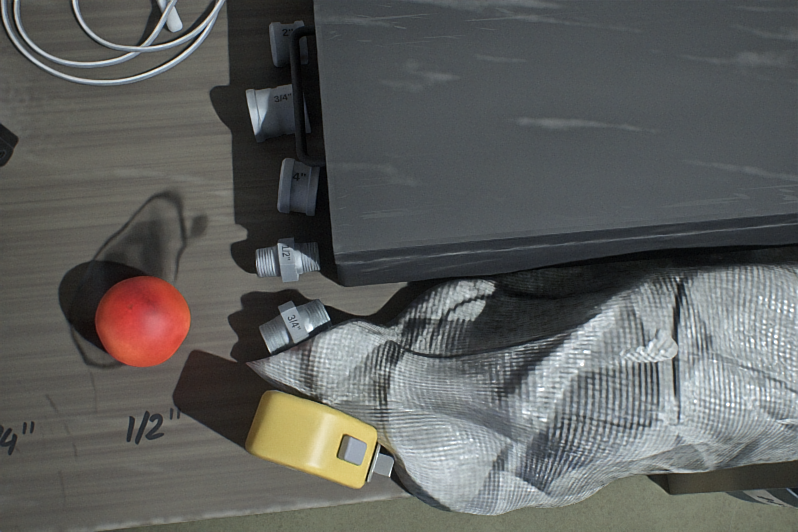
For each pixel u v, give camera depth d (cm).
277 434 43.5
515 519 134.8
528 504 50.8
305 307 50.0
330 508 134.4
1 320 51.8
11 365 50.9
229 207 54.8
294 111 52.0
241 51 58.6
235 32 59.1
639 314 46.1
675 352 45.1
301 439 43.4
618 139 48.5
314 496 49.0
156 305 47.4
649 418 44.1
